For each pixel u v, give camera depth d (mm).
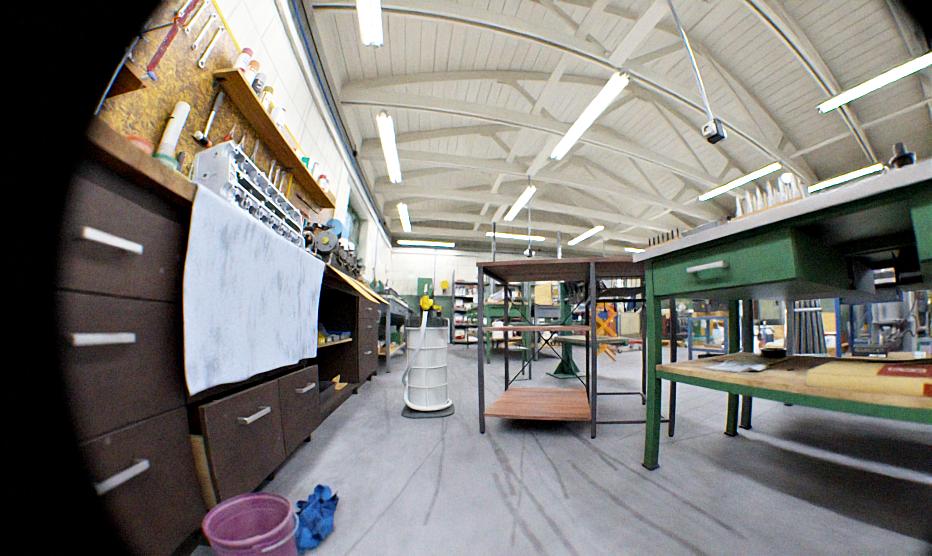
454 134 3975
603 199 7711
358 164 3396
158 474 262
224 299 514
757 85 3073
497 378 2813
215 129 824
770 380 583
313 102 1793
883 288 1417
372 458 999
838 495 525
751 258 627
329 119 2125
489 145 4844
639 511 697
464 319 7222
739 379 653
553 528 651
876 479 510
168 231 341
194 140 713
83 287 157
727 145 4441
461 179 5897
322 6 1301
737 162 4722
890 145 2551
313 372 1055
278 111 1208
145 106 411
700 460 952
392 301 3189
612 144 3490
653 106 3980
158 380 314
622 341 2318
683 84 3621
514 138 4839
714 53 2915
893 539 282
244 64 786
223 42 658
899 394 303
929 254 252
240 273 570
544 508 746
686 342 5265
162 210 326
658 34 2769
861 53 1747
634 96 3818
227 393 675
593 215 6117
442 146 4404
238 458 491
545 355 4796
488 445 1214
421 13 1578
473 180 6136
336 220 2484
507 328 1368
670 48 2537
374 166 4251
